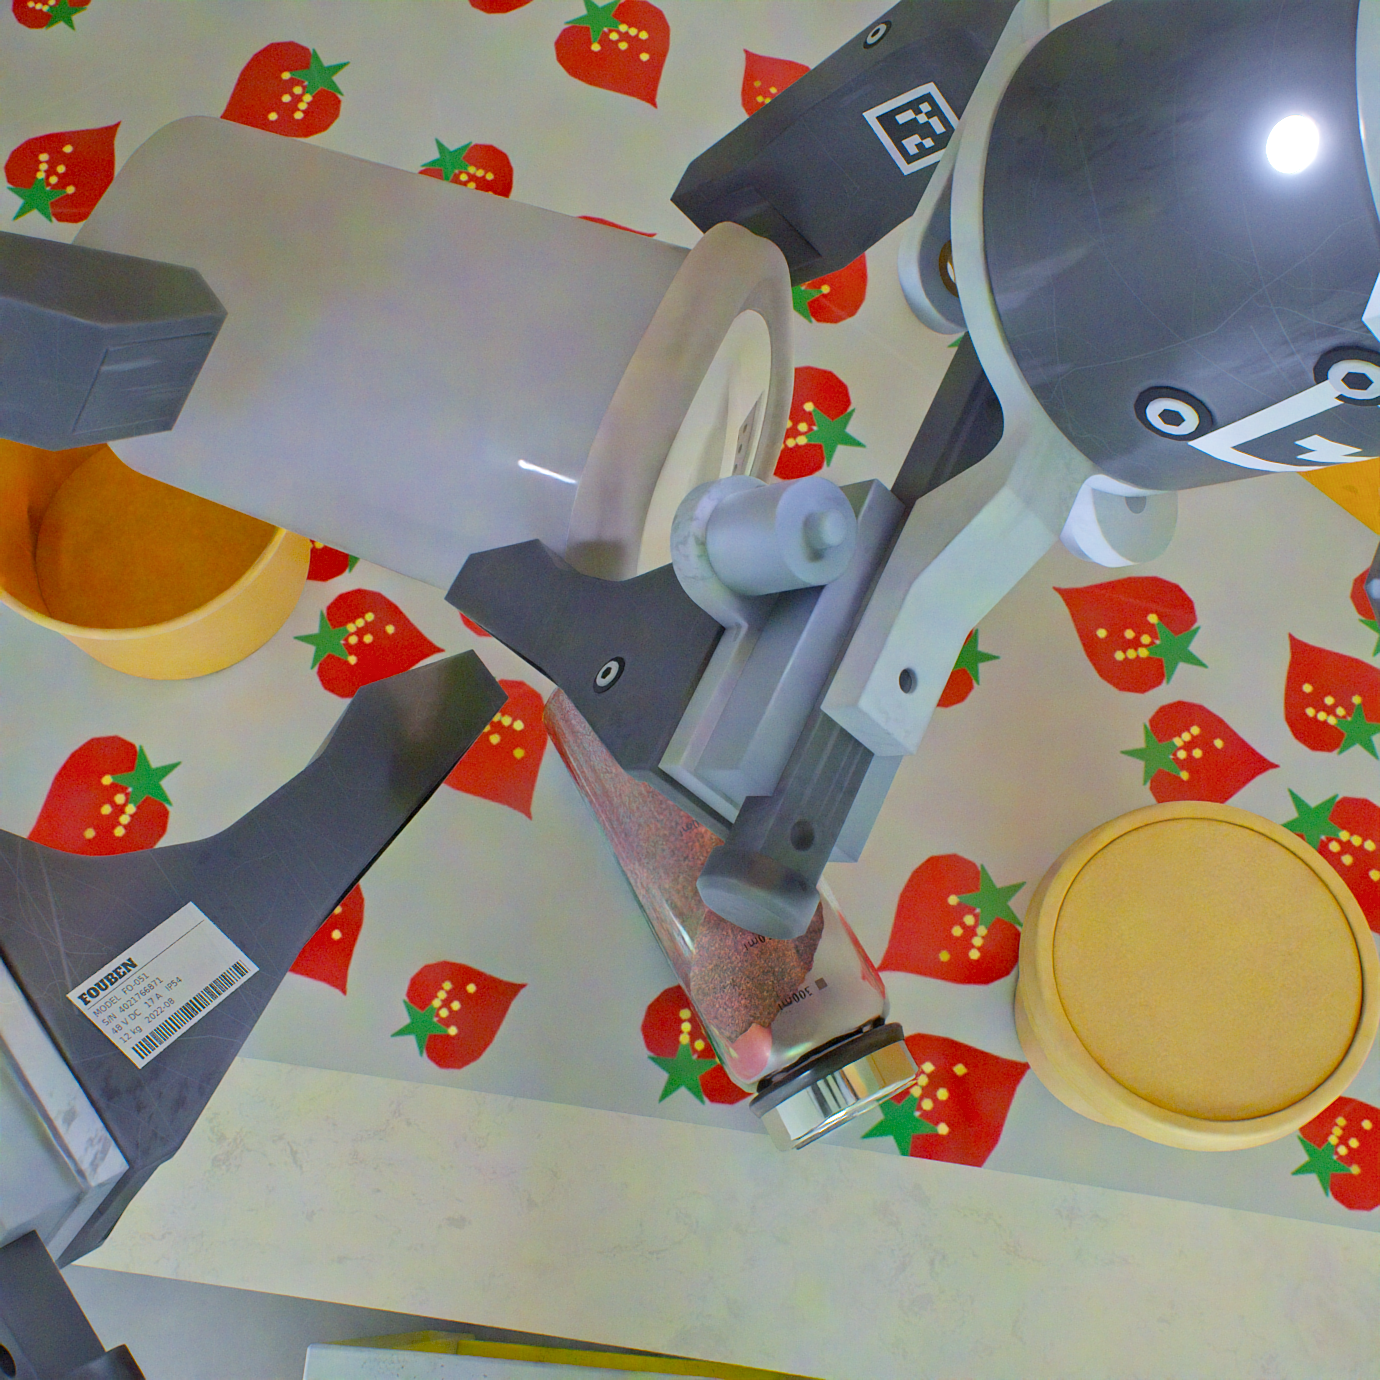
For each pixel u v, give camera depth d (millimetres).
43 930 185
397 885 631
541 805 641
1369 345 169
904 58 271
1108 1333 585
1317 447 187
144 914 192
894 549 205
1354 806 641
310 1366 852
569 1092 608
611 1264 592
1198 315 178
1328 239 165
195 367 261
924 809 640
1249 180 169
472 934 626
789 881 189
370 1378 850
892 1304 588
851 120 282
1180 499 679
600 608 233
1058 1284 590
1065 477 202
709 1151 603
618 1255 593
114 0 751
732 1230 595
